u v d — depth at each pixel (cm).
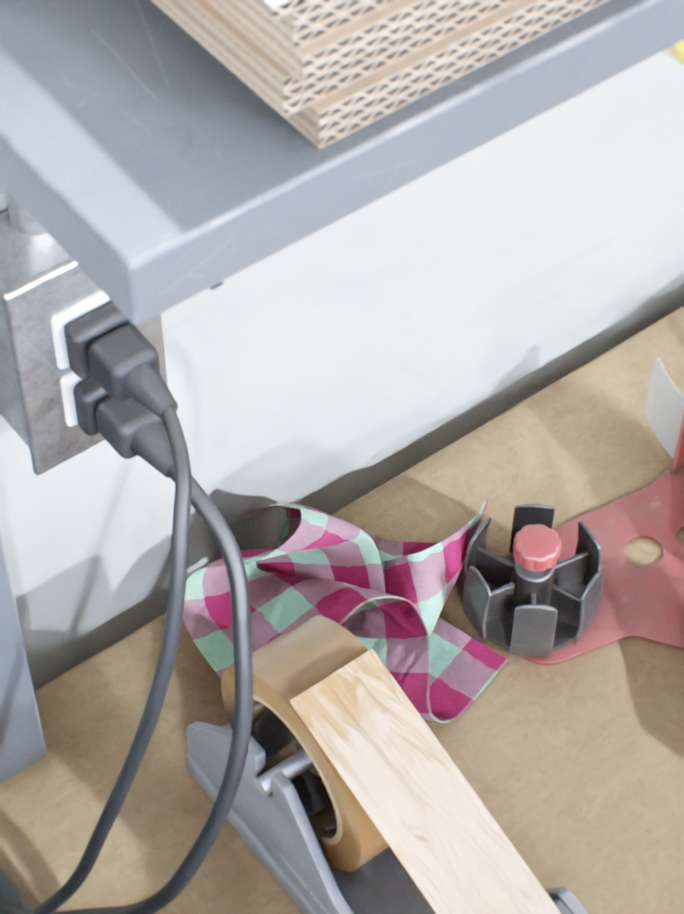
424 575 105.9
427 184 102.8
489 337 116.5
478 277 111.6
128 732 104.4
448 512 113.8
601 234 117.0
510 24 52.0
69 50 52.6
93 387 86.0
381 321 108.3
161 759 103.4
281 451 110.4
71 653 110.2
